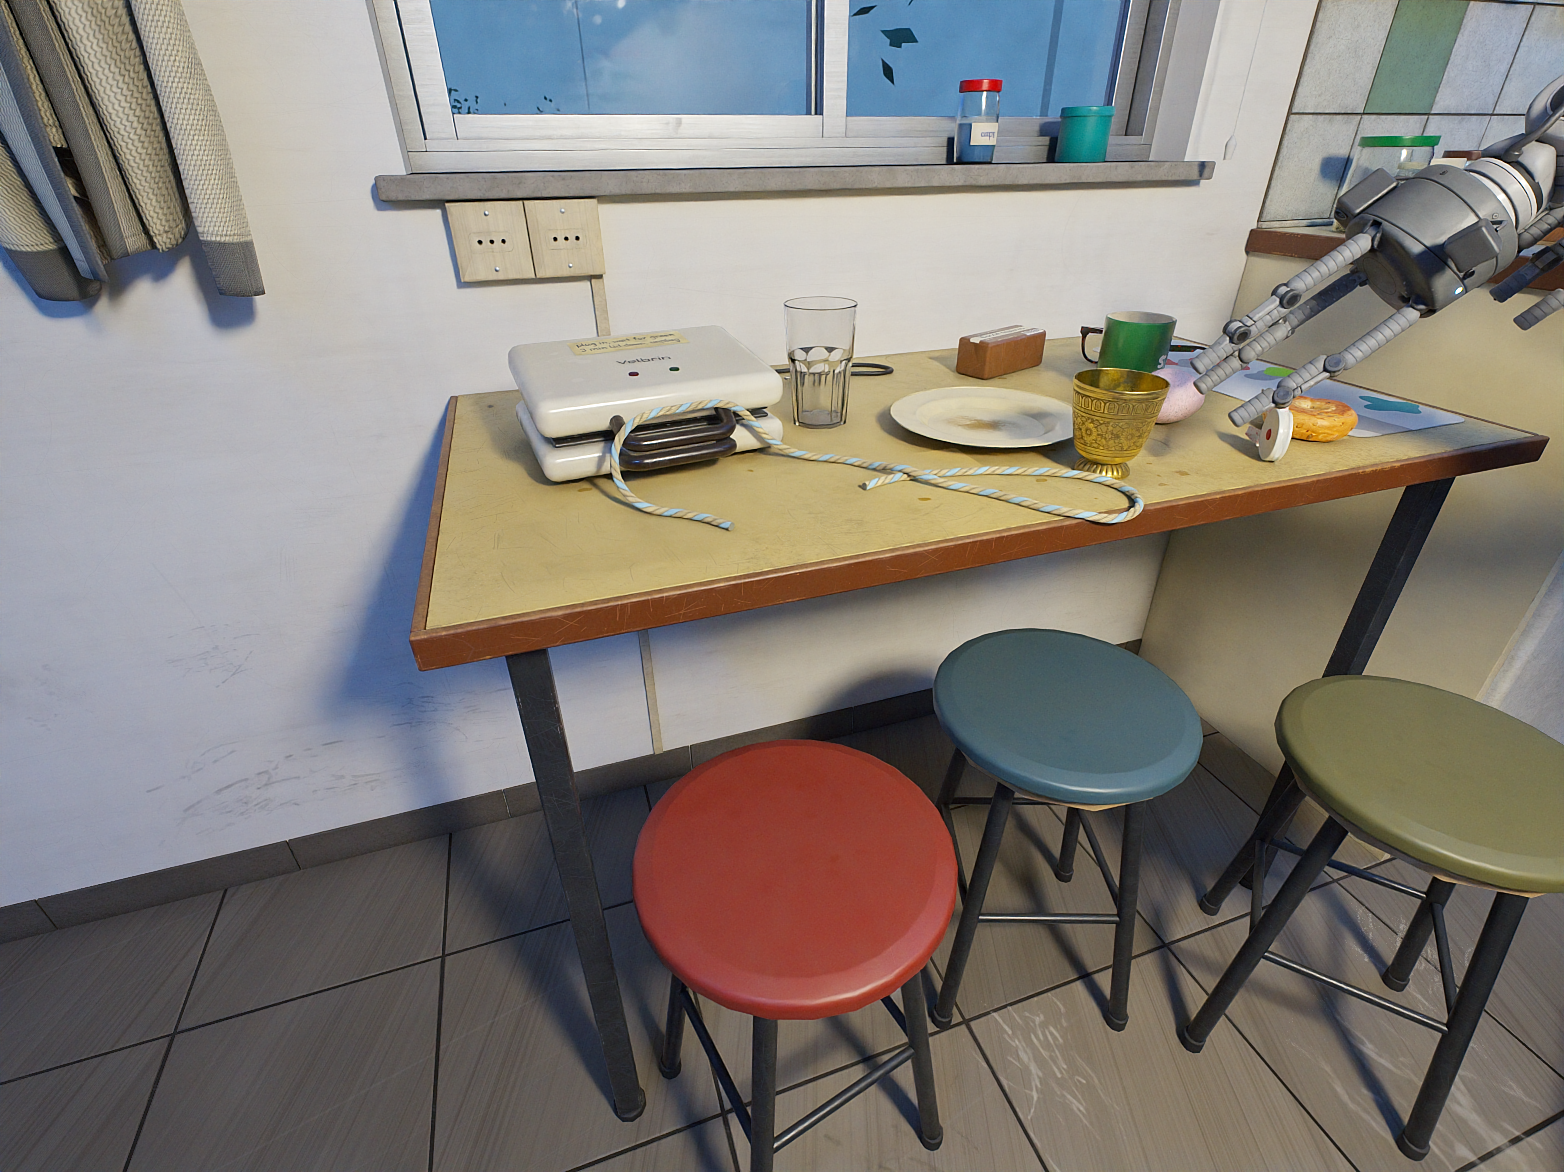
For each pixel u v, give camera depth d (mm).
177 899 1177
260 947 1110
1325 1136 888
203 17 729
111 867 1121
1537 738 800
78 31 616
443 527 624
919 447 780
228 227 711
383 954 1099
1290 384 626
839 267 1049
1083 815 1064
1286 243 1186
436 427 976
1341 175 1241
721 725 1383
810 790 744
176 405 872
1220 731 1496
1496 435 797
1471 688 1057
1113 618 1602
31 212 695
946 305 1130
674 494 680
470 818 1290
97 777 1050
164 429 879
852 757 784
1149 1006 1023
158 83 645
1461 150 1209
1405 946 999
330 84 782
